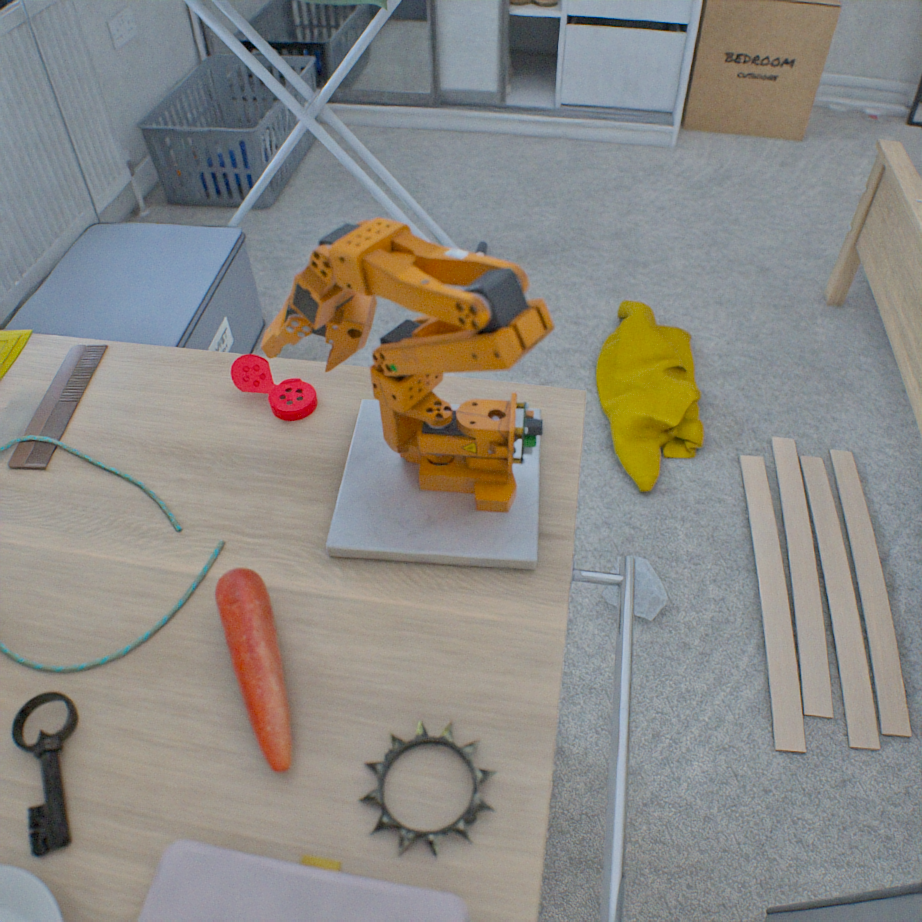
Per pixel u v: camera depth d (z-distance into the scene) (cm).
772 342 193.5
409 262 49.6
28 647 55.0
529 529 60.3
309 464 67.3
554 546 61.1
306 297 55.0
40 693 50.8
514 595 58.0
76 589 58.5
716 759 121.6
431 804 47.5
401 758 49.5
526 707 51.9
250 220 236.1
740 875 109.1
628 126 264.2
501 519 61.0
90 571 59.6
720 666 132.9
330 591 58.4
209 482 65.9
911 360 150.9
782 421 174.1
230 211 240.1
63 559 60.4
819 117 287.9
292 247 225.1
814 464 163.7
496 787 48.2
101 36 214.0
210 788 48.1
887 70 290.4
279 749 47.6
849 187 249.6
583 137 271.4
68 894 43.4
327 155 265.2
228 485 65.7
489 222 233.2
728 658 134.0
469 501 62.3
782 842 112.2
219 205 241.6
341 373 75.4
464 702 52.2
